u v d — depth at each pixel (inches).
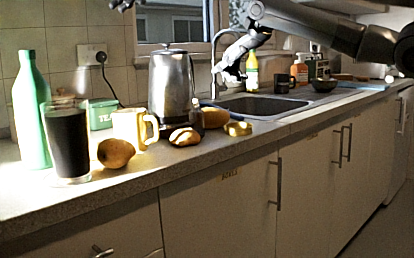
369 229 77.44
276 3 26.76
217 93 58.04
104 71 45.82
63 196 20.89
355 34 24.04
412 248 67.56
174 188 28.34
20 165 27.01
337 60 100.98
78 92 43.39
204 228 31.80
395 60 22.73
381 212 85.13
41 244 20.19
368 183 69.06
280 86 63.85
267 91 68.71
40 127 25.09
